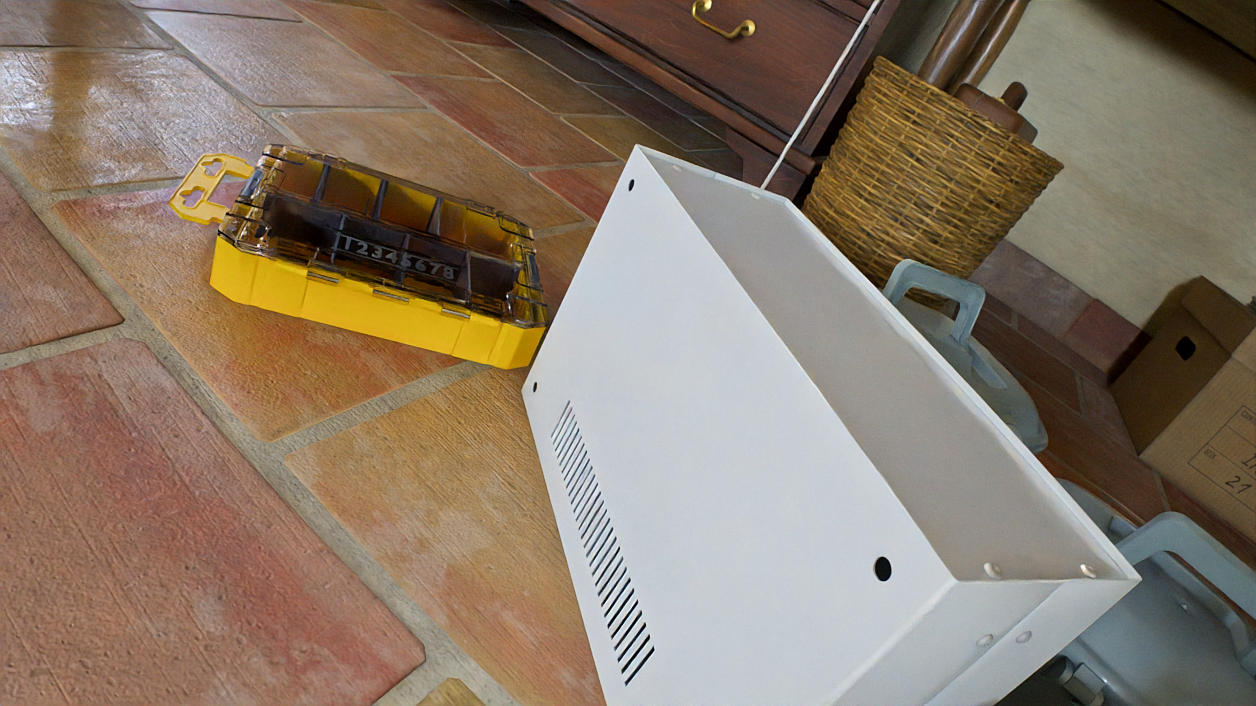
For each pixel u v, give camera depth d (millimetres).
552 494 431
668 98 1625
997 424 311
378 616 323
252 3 944
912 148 747
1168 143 1237
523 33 1524
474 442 444
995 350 1131
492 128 935
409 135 796
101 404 344
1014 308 1445
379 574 343
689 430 317
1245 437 950
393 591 339
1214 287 1095
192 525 317
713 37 1122
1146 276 1313
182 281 443
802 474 252
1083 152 1317
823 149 1138
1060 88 1309
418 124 834
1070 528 262
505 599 362
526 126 1004
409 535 368
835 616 227
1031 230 1401
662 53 1171
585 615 370
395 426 426
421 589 346
